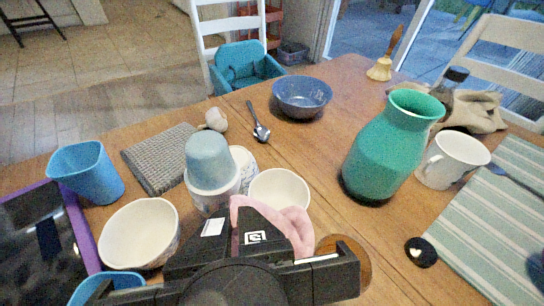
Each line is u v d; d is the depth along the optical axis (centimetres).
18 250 29.4
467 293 29.4
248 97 60.5
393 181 32.0
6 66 215.4
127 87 198.2
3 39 259.8
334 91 64.6
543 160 47.6
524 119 74.2
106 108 175.3
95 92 190.4
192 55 250.9
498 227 36.1
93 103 179.2
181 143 44.8
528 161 47.2
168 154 42.2
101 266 28.8
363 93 64.5
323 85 55.4
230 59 102.4
